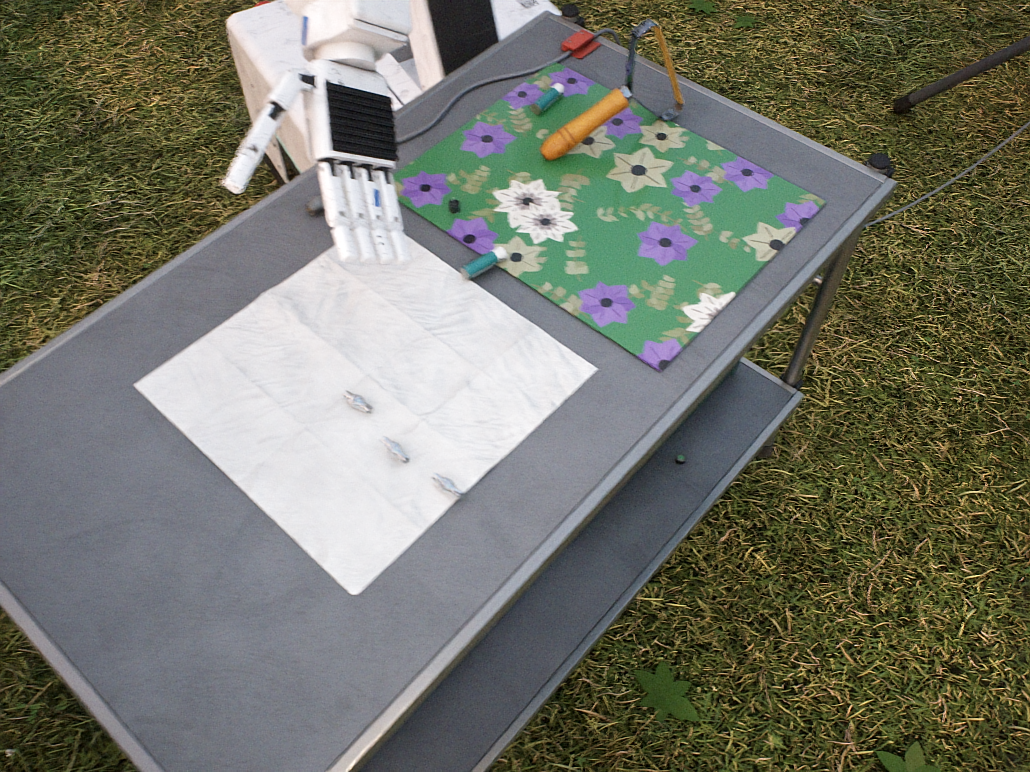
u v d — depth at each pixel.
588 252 0.915
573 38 1.116
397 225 0.804
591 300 0.878
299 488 0.762
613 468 0.773
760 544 1.385
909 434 1.499
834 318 1.637
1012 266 1.711
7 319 1.656
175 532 0.740
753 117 1.041
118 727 0.650
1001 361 1.582
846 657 1.283
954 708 1.241
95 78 2.072
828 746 1.213
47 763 1.207
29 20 2.181
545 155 0.983
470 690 1.061
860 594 1.338
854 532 1.396
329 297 0.884
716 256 0.911
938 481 1.447
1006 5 2.189
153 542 0.735
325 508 0.749
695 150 1.004
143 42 2.139
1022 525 1.401
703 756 1.207
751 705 1.241
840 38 2.142
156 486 0.765
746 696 1.252
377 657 0.679
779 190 0.966
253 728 0.649
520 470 0.772
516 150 1.006
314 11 0.755
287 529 0.739
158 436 0.794
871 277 1.695
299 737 0.645
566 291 0.885
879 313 1.651
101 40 2.157
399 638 0.687
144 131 1.956
